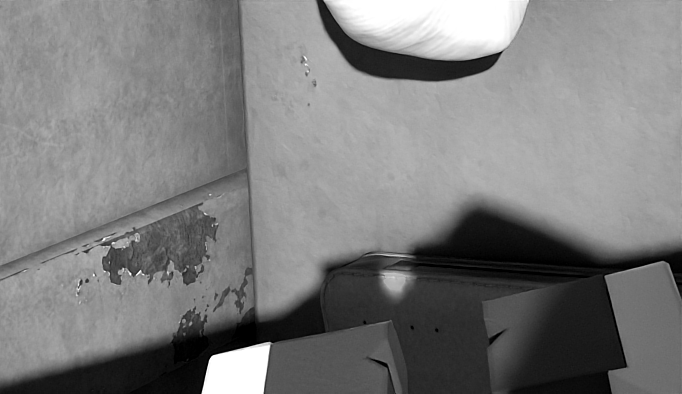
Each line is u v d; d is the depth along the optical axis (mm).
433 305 356
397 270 363
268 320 417
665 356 110
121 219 388
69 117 370
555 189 346
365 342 123
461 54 307
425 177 369
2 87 354
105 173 383
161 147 396
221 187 410
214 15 401
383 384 117
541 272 349
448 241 370
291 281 407
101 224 385
